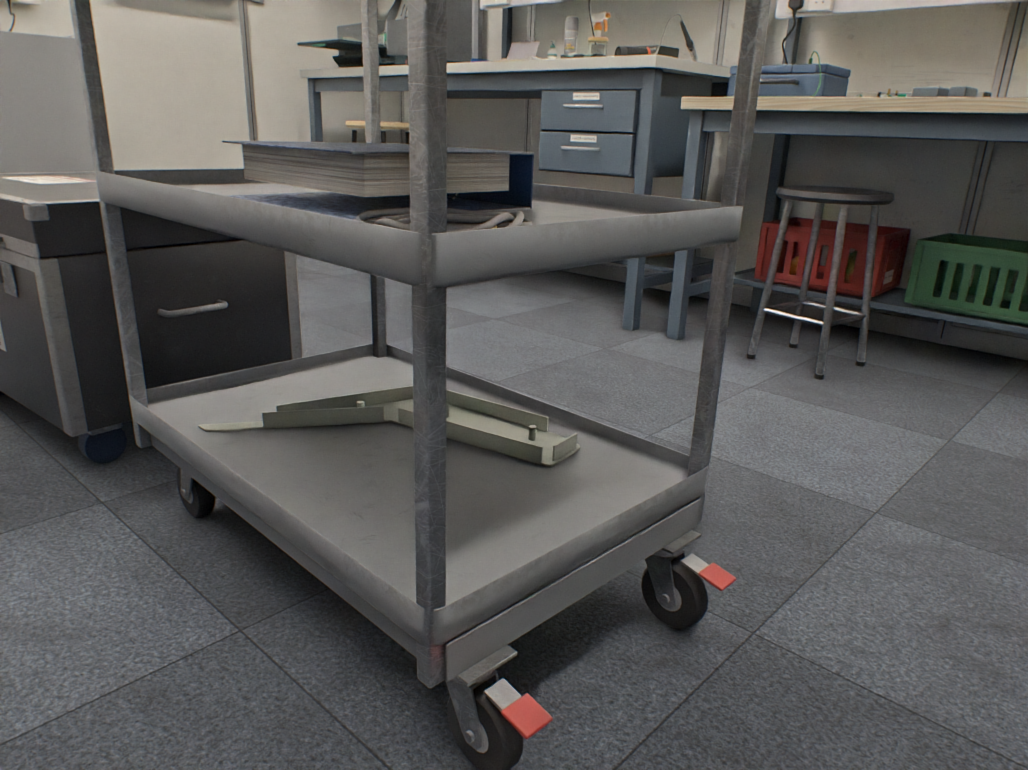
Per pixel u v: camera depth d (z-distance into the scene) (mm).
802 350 2426
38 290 1267
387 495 962
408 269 599
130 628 1001
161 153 3331
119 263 1128
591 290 3220
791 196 2075
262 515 919
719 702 908
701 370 981
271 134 3684
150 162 3307
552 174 3556
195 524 1262
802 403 1942
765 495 1437
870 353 2420
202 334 1495
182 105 3345
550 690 918
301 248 712
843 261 2376
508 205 1037
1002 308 2102
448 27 3488
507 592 766
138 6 3118
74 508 1299
